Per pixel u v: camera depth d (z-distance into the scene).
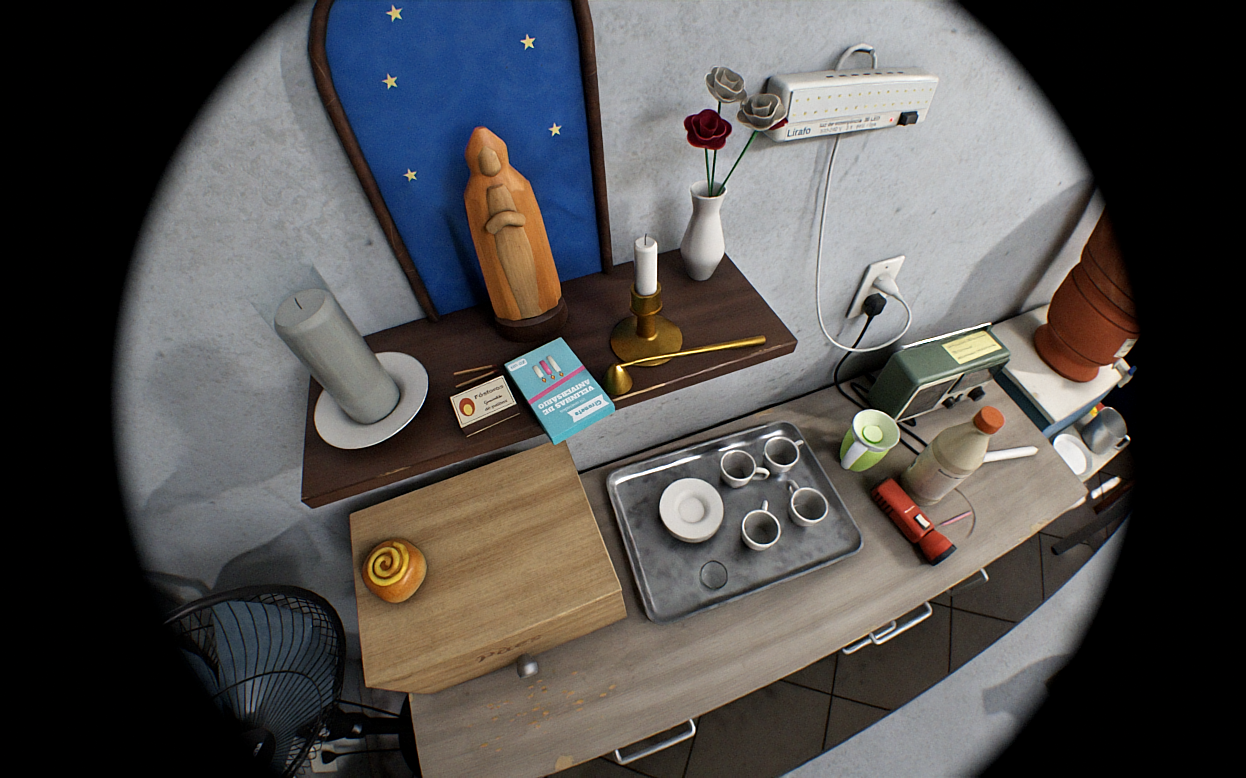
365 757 1.166
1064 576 1.429
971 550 0.722
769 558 0.740
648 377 0.419
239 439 0.513
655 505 0.805
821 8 0.366
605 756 1.239
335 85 0.289
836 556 0.726
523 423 0.394
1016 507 0.760
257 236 0.354
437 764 0.579
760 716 1.282
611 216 0.473
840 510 0.770
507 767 0.578
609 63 0.355
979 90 0.489
